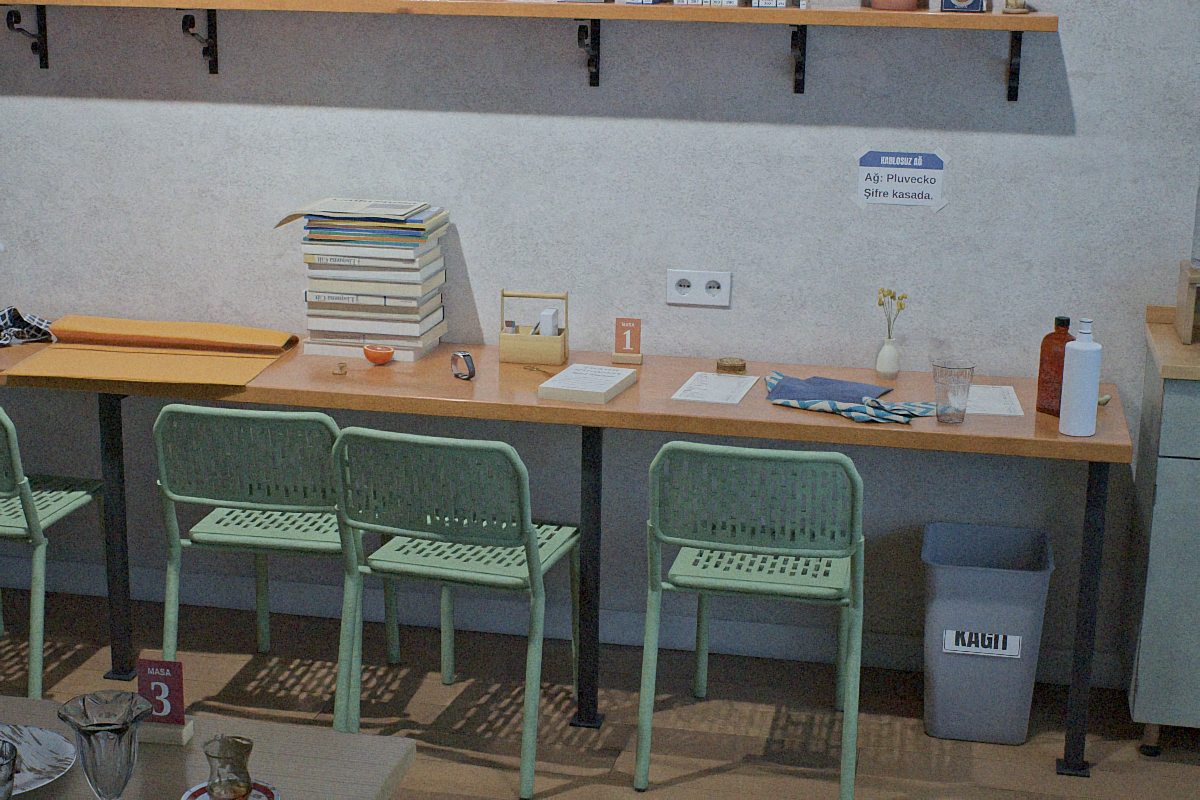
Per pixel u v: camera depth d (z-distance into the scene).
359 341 4.448
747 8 4.090
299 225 4.651
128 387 4.243
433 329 4.490
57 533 4.998
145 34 4.613
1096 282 4.294
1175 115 4.172
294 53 4.548
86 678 4.468
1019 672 4.129
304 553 4.108
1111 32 4.158
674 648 4.707
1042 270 4.313
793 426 3.952
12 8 4.667
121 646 4.453
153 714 2.370
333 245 4.397
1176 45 4.136
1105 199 4.246
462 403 4.089
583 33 4.230
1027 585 4.067
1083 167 4.239
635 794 3.922
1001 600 4.089
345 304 4.439
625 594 4.711
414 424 4.716
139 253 4.756
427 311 4.480
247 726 2.419
